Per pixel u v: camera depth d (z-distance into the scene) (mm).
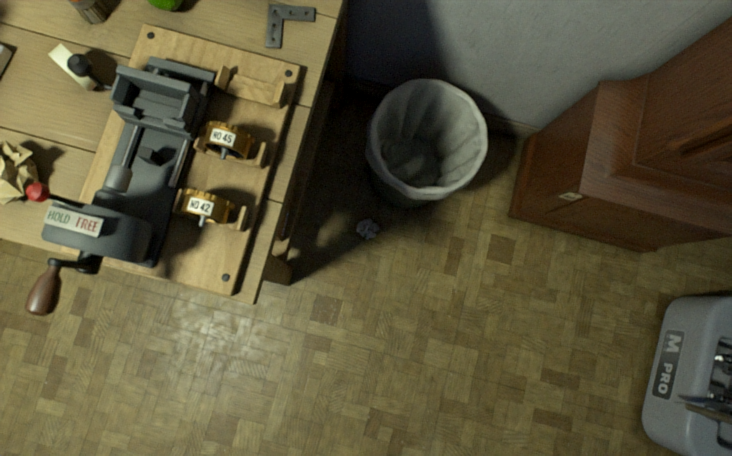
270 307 1271
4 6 572
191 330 1251
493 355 1288
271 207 555
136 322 1246
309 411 1238
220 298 1267
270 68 563
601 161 952
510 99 1193
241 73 560
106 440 1199
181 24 581
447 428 1252
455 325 1293
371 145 1024
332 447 1229
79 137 554
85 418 1204
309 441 1227
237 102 554
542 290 1322
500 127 1349
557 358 1297
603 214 1088
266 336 1260
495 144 1377
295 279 1286
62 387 1211
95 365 1224
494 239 1335
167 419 1215
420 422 1251
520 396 1276
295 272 1289
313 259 1297
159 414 1216
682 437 1115
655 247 1280
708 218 952
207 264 525
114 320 1243
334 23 594
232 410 1227
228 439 1217
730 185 884
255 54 565
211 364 1241
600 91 988
